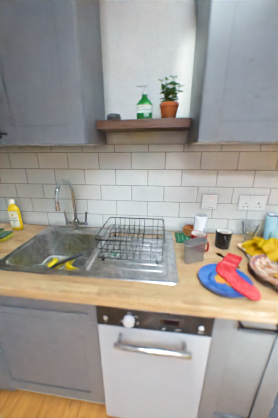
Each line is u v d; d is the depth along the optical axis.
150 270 0.826
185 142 1.035
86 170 1.153
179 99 0.971
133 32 0.904
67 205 1.251
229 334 0.705
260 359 0.736
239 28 0.606
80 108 0.742
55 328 0.825
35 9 0.661
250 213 1.107
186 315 0.668
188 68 0.922
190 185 1.099
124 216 1.222
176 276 0.777
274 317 0.606
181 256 0.927
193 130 0.832
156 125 0.844
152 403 0.873
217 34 0.612
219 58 0.632
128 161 1.101
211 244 1.040
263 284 0.733
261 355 0.729
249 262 0.874
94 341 0.819
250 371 0.765
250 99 0.665
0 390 1.146
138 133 1.052
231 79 0.653
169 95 0.876
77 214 1.264
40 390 1.008
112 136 1.076
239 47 0.621
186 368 0.763
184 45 0.894
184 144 1.030
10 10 0.672
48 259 1.208
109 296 0.680
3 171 1.231
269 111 0.669
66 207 1.257
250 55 0.625
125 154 1.090
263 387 0.774
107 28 0.912
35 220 1.324
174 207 1.157
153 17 0.875
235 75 0.648
